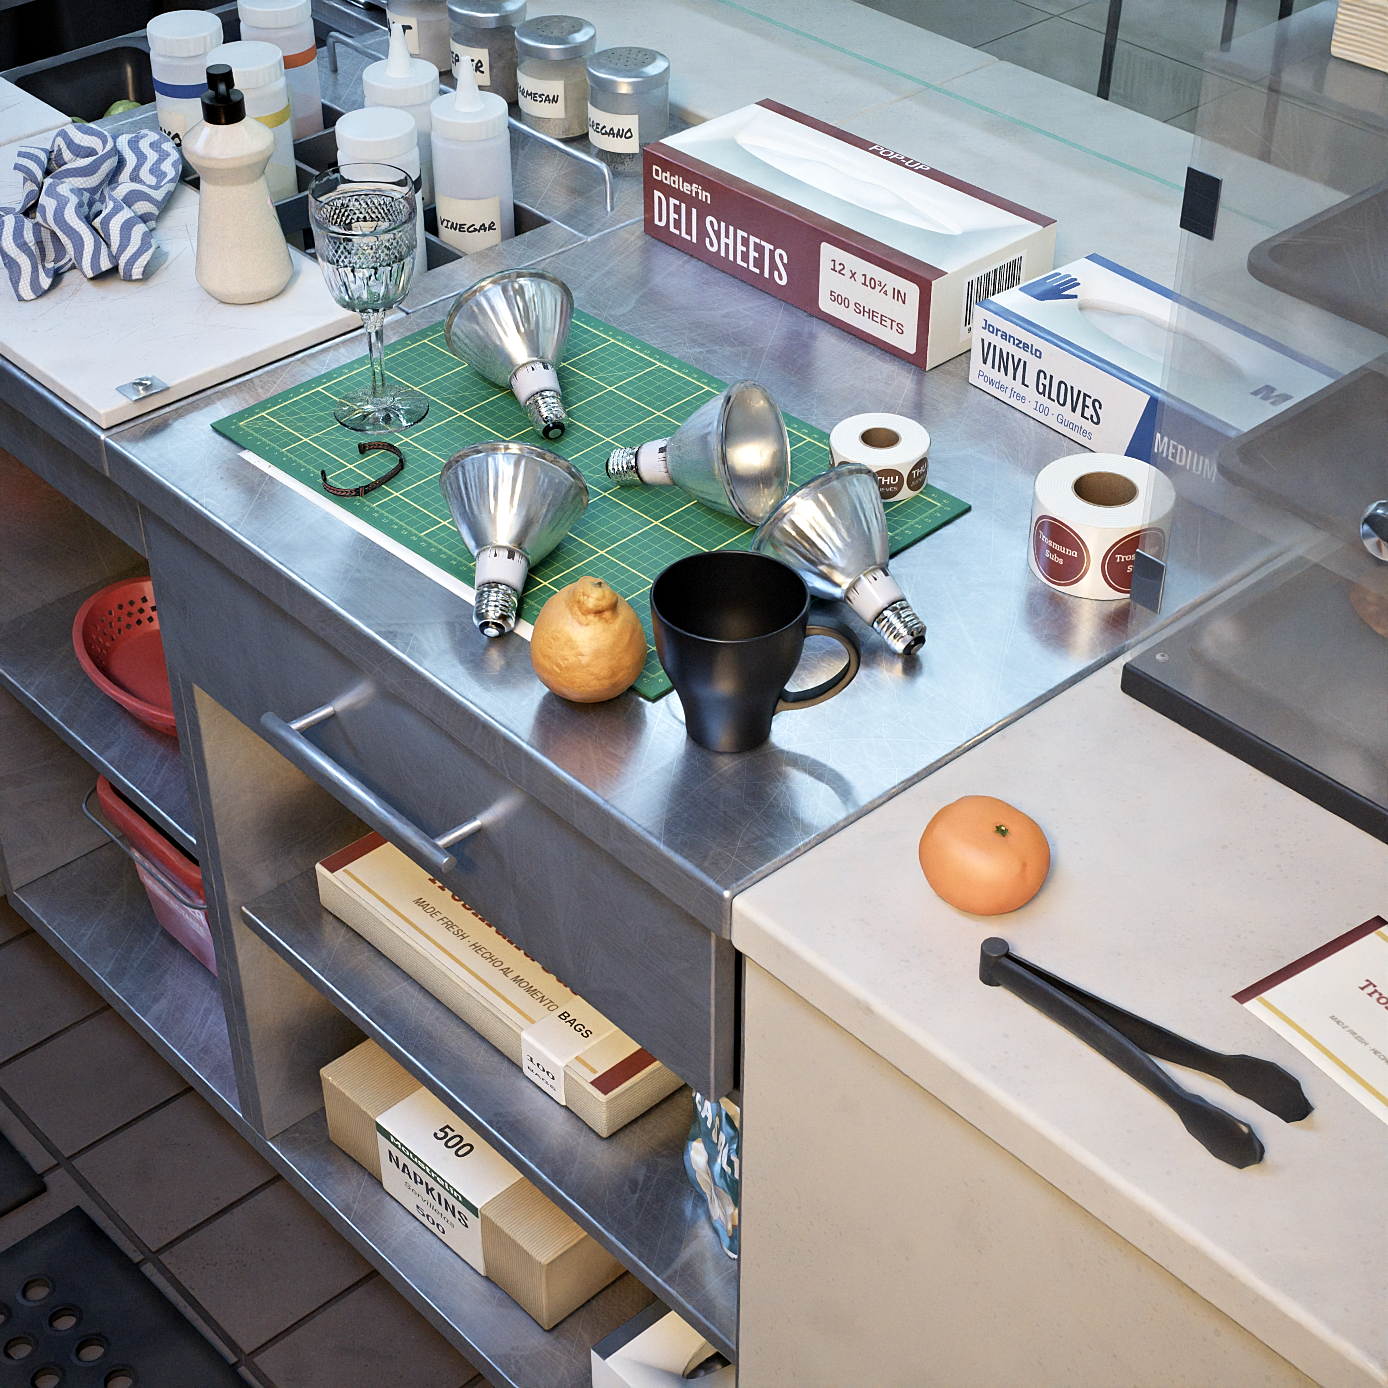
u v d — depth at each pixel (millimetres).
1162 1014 1228
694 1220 1707
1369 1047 1208
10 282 1807
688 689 1359
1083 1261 1208
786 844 1334
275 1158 2134
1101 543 1496
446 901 1908
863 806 1361
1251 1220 1120
